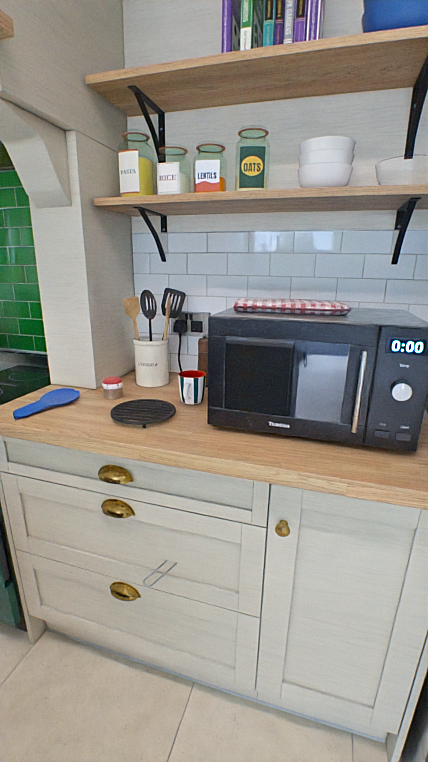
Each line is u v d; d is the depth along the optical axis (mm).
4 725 1052
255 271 1252
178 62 923
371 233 1117
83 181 1060
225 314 883
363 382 750
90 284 1143
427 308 1130
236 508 866
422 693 904
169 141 1222
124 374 1400
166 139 1223
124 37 1169
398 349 750
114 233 1240
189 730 1055
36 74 853
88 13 996
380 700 905
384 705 906
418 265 1105
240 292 1287
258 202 1015
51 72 897
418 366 749
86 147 1055
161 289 1370
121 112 1202
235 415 903
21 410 1017
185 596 998
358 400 761
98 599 1123
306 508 811
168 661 1099
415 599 796
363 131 1056
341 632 889
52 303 1185
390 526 773
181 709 1108
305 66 904
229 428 947
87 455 955
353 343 774
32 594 1205
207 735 1044
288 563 867
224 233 1246
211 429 940
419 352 740
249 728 1062
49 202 1072
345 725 1051
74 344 1205
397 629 831
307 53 847
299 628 924
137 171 1125
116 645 1254
